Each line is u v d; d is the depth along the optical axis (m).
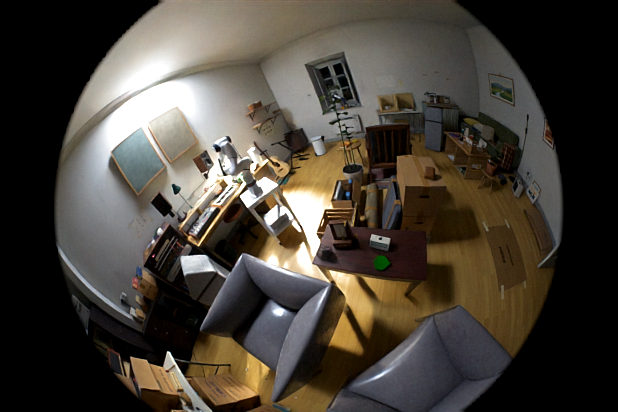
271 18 0.808
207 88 1.587
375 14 0.780
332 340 0.878
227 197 1.642
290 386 0.305
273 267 0.775
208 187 1.949
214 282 1.007
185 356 0.810
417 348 0.364
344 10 0.777
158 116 0.981
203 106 1.634
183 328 0.967
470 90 1.110
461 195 1.237
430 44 0.897
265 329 0.695
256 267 0.823
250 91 2.480
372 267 0.795
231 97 2.090
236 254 1.989
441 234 1.107
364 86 2.433
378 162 1.869
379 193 1.858
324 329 0.540
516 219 0.494
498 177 0.956
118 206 0.686
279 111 3.466
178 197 1.505
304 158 3.502
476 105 1.255
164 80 0.833
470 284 0.631
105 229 0.484
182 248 1.152
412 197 0.852
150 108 0.845
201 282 0.909
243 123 2.469
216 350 0.940
